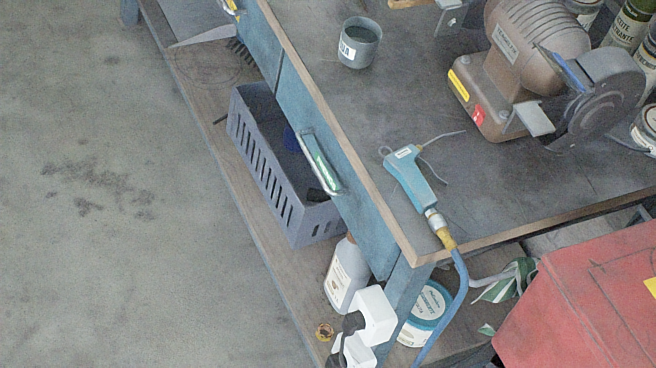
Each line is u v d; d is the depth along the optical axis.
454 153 1.549
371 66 1.638
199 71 2.466
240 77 2.479
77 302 2.258
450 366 1.922
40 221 2.375
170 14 2.568
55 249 2.335
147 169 2.533
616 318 1.362
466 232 1.455
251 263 2.413
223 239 2.442
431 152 1.542
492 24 1.507
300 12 1.688
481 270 2.242
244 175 2.286
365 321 1.619
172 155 2.577
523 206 1.507
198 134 2.638
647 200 1.806
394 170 1.484
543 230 1.728
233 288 2.359
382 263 1.559
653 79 1.635
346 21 1.602
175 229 2.434
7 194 2.406
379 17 1.718
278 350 2.277
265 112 2.359
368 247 1.594
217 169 2.576
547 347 1.470
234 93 2.221
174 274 2.353
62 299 2.256
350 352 1.729
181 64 2.469
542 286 1.439
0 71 2.646
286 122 2.287
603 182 1.571
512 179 1.538
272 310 2.341
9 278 2.264
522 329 1.522
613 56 1.369
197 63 2.482
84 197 2.443
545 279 1.422
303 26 1.668
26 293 2.248
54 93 2.634
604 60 1.362
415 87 1.626
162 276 2.343
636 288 1.399
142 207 2.456
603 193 1.556
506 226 1.476
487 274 2.238
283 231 2.200
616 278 1.403
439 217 1.431
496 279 1.494
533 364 1.519
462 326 2.138
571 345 1.410
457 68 1.596
